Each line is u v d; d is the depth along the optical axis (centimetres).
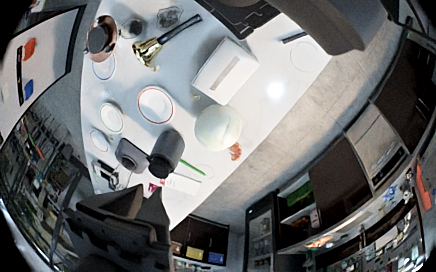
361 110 129.9
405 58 57.3
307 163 179.4
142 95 40.6
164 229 7.8
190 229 246.7
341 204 109.0
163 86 40.2
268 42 31.8
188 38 32.6
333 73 114.9
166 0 26.3
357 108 129.7
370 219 100.7
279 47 32.2
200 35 32.1
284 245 149.5
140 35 31.7
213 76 31.0
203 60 35.7
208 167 56.6
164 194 71.2
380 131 96.2
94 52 20.1
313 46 30.5
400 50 65.8
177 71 37.7
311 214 147.3
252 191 217.1
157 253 6.0
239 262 259.4
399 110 73.8
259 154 176.2
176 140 44.9
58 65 89.4
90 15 83.8
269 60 34.4
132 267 5.3
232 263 265.2
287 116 146.3
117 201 9.8
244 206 243.0
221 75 30.7
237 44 30.3
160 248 6.4
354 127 130.9
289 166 184.0
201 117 37.1
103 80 37.5
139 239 5.9
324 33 6.3
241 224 287.1
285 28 29.2
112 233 5.8
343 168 125.6
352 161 118.2
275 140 163.5
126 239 5.9
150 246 6.3
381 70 96.8
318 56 31.7
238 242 303.0
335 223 103.8
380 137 94.7
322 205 128.9
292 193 192.6
